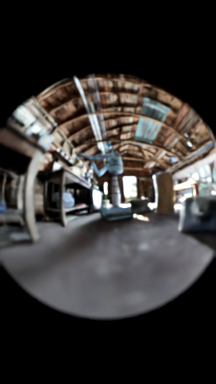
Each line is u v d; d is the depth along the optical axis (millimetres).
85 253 344
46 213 872
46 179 913
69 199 1199
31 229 263
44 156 789
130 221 1083
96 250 394
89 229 827
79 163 2767
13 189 268
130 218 1273
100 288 68
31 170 295
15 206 303
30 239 234
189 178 1751
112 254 342
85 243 485
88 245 457
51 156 1085
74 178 1205
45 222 803
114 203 1394
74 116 722
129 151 4547
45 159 920
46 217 874
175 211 982
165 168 4017
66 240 477
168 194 983
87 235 649
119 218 1208
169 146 1279
